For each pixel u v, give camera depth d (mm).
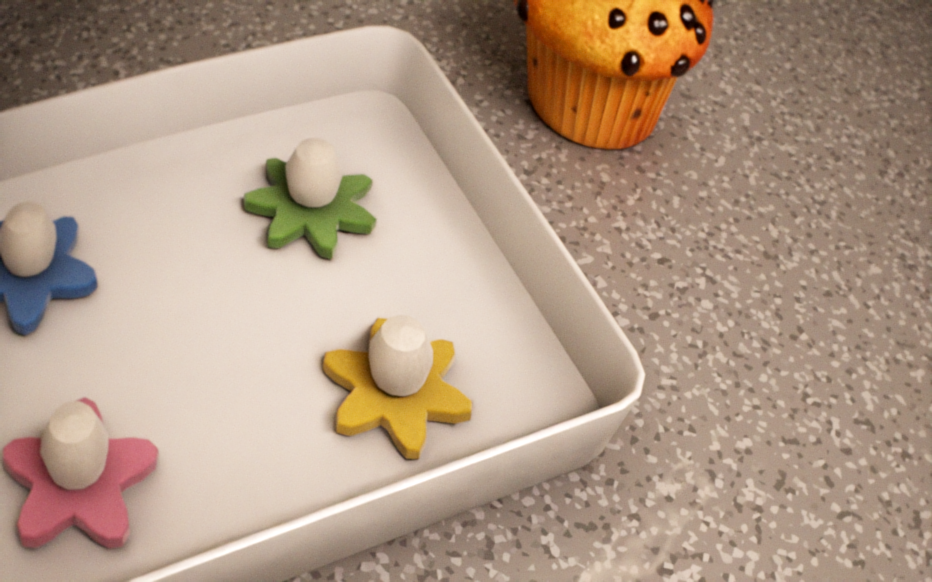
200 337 337
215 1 443
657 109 423
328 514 281
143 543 294
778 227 421
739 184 432
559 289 353
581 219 402
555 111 421
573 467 331
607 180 418
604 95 408
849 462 360
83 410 288
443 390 335
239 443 318
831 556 337
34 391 315
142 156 375
